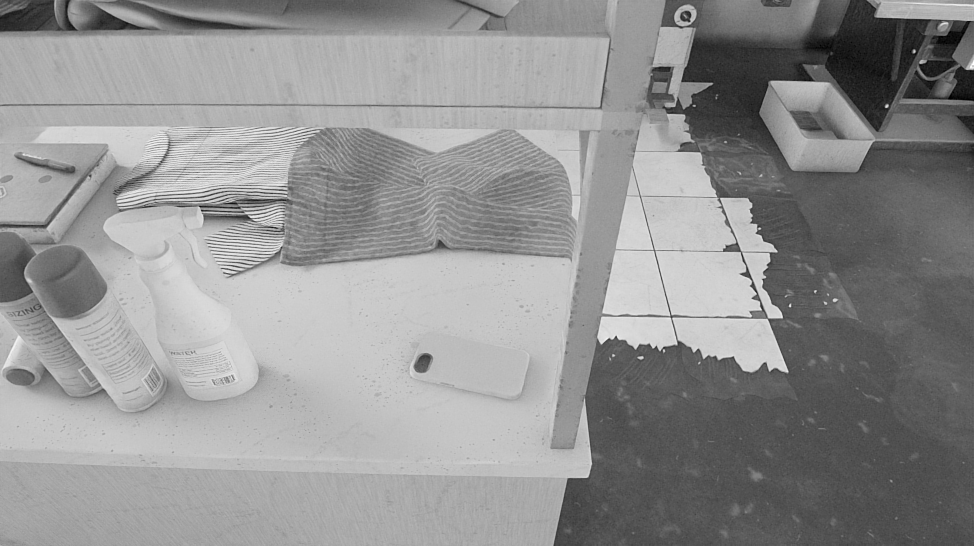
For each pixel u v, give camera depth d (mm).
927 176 2650
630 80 399
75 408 773
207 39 384
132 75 402
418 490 825
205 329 699
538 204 1062
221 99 414
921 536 1537
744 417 1795
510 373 802
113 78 404
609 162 444
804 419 1789
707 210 2474
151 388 765
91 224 1031
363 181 1083
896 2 2080
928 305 2107
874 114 2806
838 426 1770
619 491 1633
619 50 385
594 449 1725
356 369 820
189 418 765
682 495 1622
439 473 743
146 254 625
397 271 952
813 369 1916
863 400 1831
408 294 917
